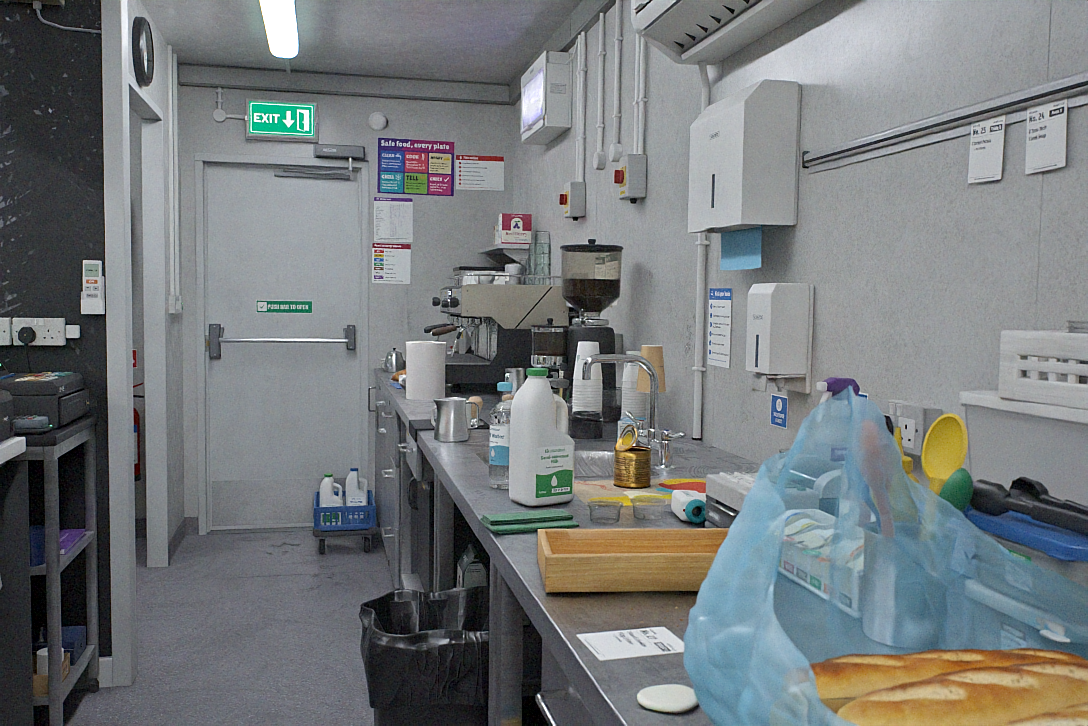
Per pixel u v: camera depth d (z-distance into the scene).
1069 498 1.372
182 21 4.189
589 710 0.988
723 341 2.550
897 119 1.782
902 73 1.766
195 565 4.567
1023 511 1.008
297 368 5.263
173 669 3.295
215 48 4.639
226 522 5.236
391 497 4.020
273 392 5.244
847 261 1.952
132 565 3.168
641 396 2.940
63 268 3.029
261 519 5.275
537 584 1.303
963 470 1.038
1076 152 1.358
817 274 2.071
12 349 3.013
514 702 1.665
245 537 5.110
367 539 4.826
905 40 1.757
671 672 1.000
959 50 1.608
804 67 2.126
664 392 2.754
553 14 4.009
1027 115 1.444
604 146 3.639
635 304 3.280
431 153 5.276
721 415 2.572
